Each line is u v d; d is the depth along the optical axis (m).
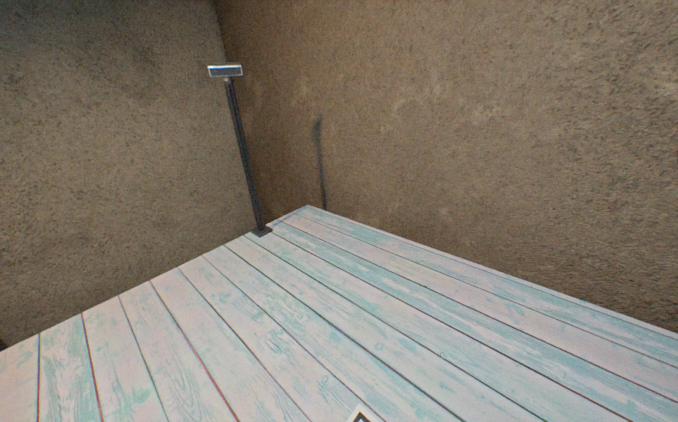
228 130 1.492
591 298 0.636
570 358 0.452
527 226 0.678
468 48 0.632
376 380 0.443
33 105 0.947
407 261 0.731
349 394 0.426
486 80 0.629
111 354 0.528
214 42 1.340
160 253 1.369
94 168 1.106
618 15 0.462
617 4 0.459
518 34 0.561
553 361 0.449
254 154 1.546
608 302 0.616
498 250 0.751
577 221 0.603
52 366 0.514
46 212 1.030
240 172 1.604
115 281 1.249
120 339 0.561
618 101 0.497
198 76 1.320
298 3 0.937
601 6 0.471
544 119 0.580
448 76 0.684
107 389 0.463
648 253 0.540
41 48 0.932
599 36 0.485
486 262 0.789
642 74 0.466
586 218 0.590
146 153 1.229
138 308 0.642
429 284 0.642
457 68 0.663
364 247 0.810
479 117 0.667
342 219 0.994
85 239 1.134
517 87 0.594
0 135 0.907
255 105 1.358
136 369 0.494
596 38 0.488
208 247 1.557
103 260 1.197
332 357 0.487
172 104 1.263
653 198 0.509
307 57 0.997
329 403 0.416
